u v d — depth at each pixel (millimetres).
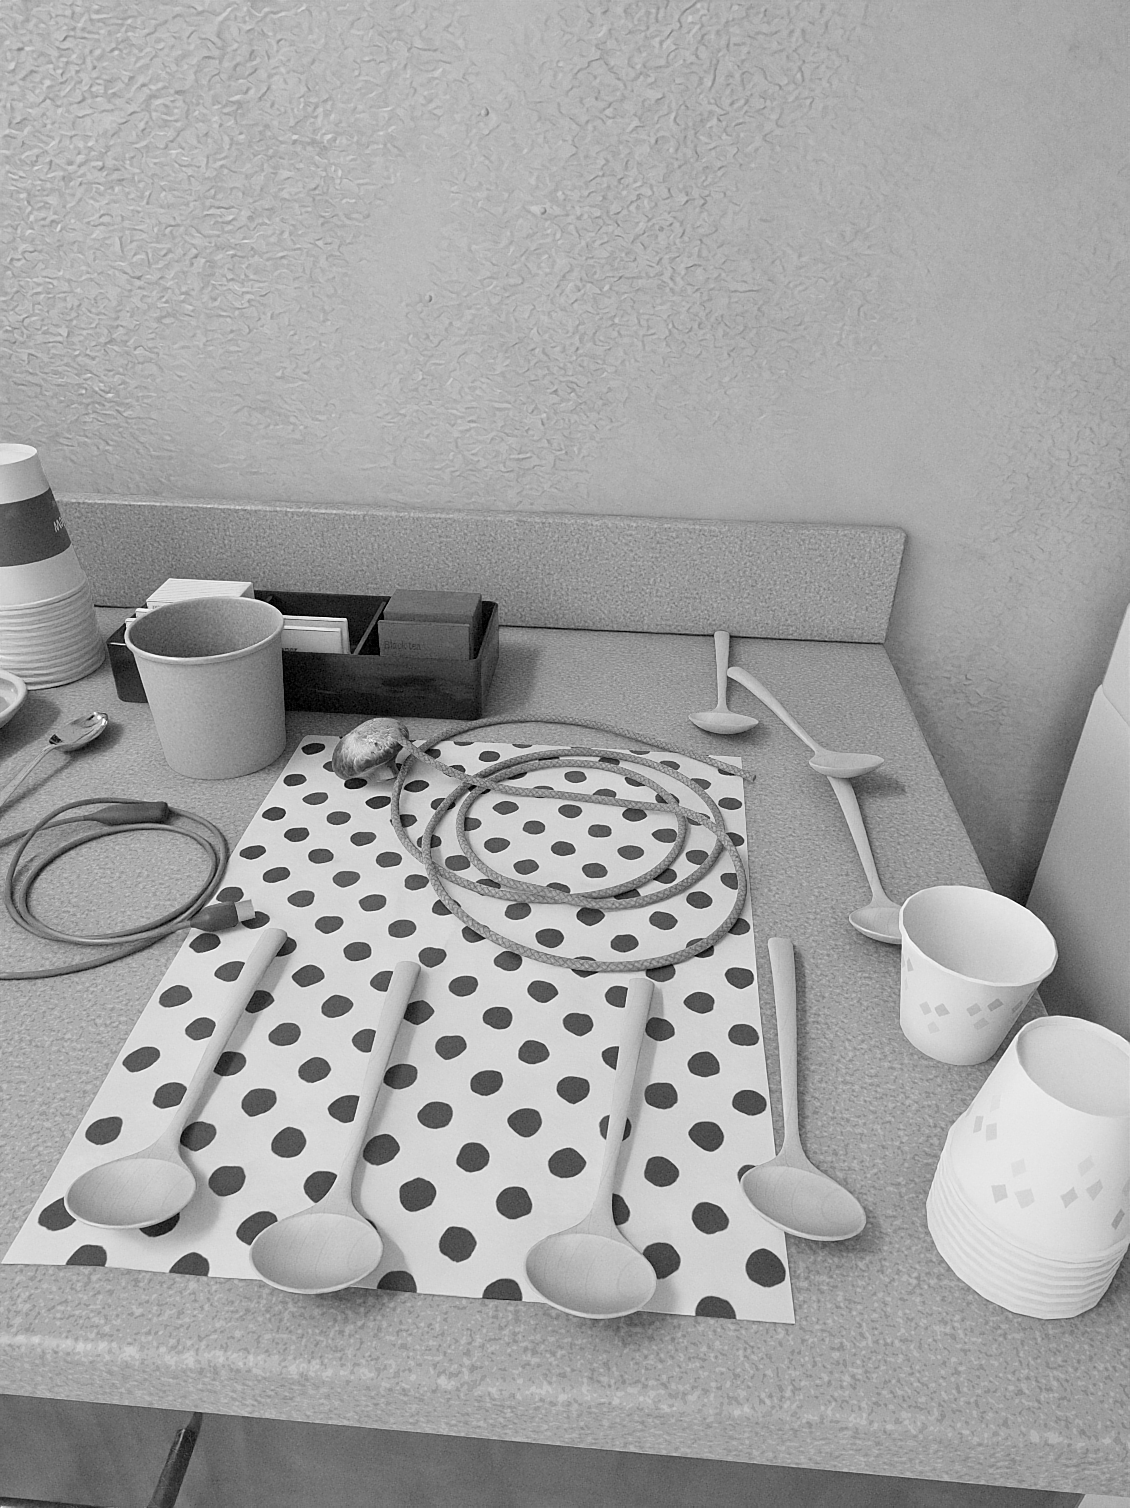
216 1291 352
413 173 676
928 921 461
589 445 759
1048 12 608
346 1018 458
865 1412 323
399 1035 450
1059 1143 320
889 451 745
